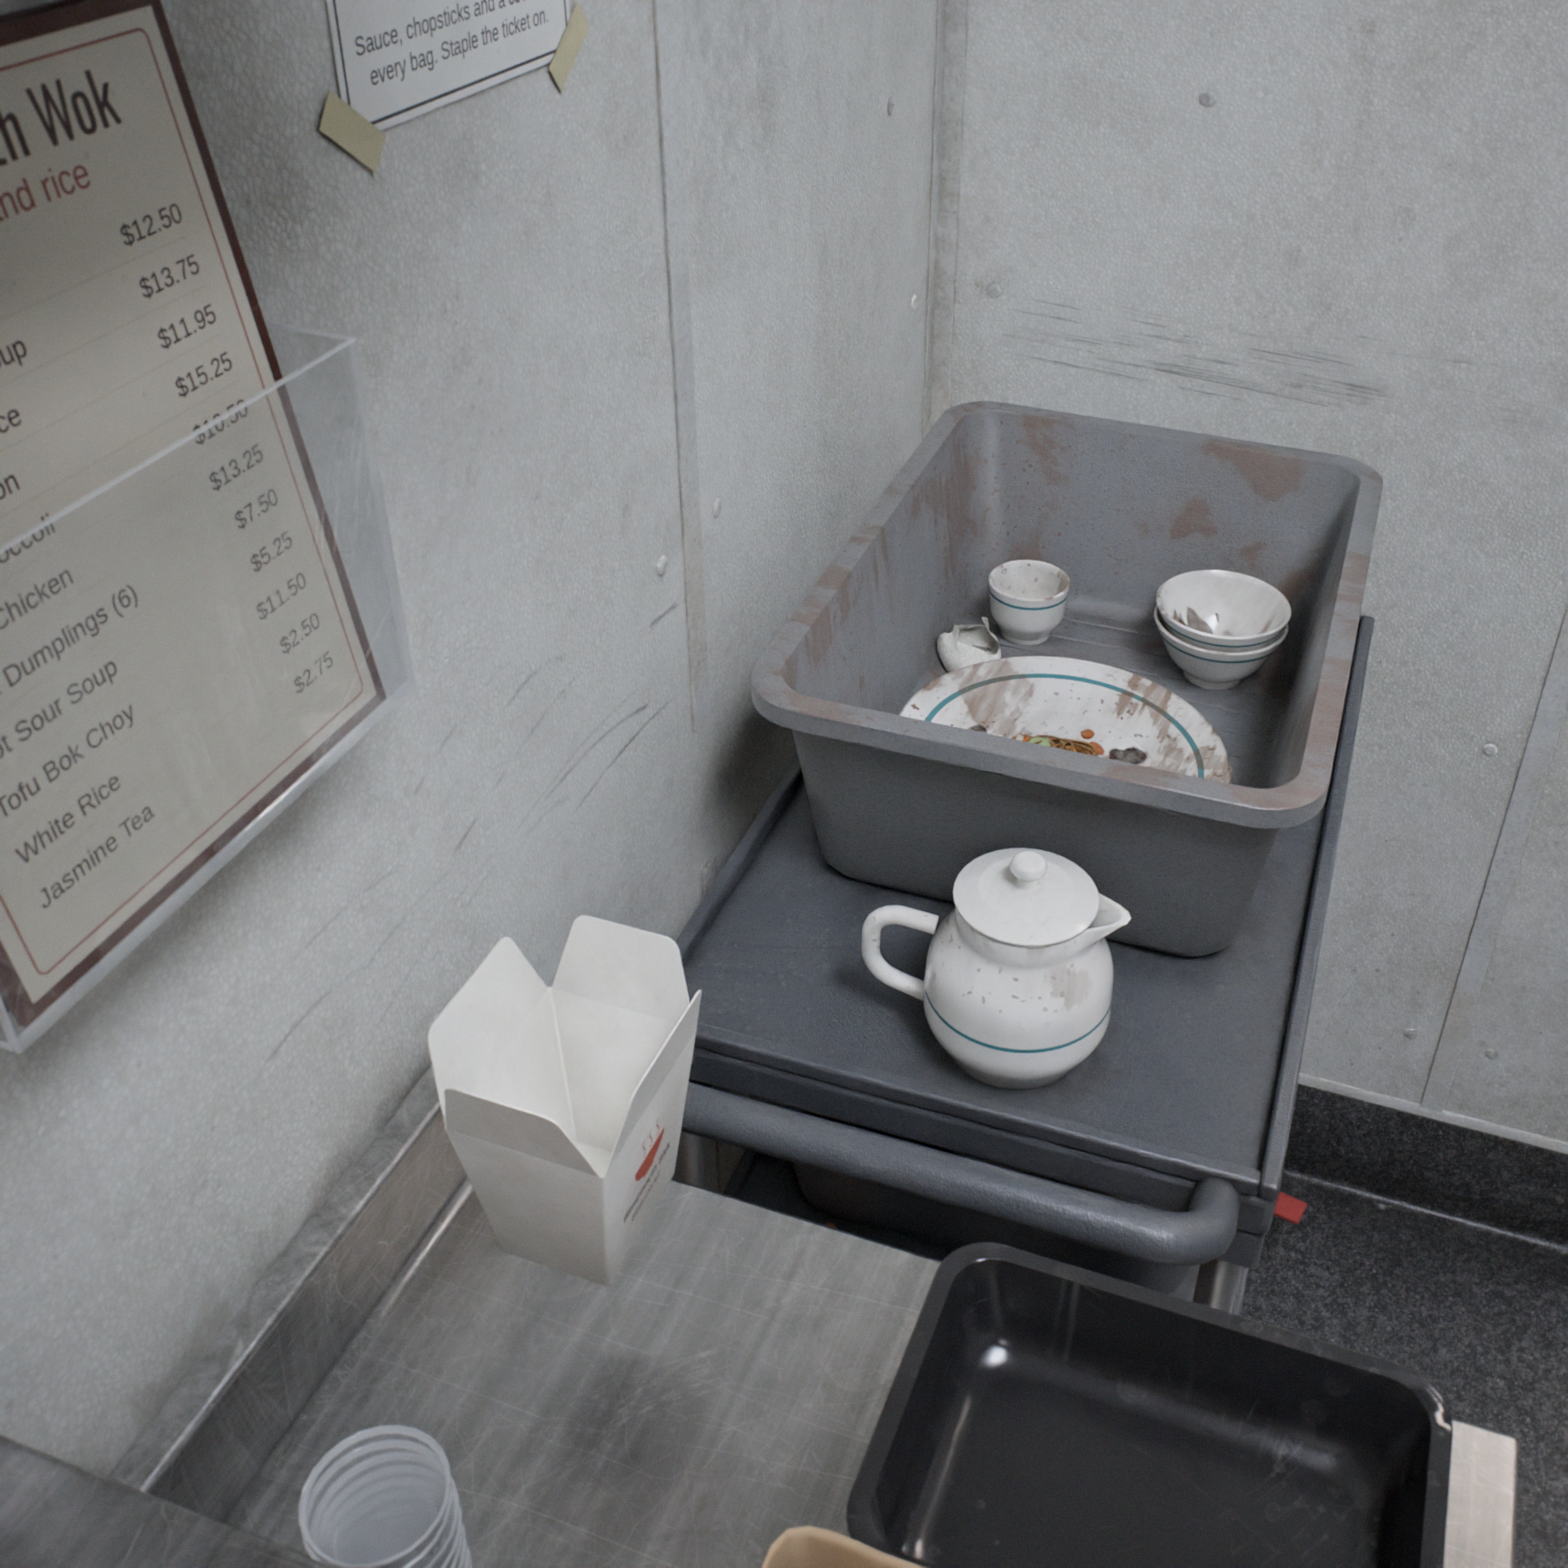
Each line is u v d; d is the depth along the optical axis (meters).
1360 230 1.435
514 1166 0.751
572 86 0.883
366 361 0.760
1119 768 1.053
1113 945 1.176
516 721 0.969
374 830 0.847
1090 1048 1.045
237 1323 0.788
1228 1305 1.077
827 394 1.368
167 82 0.587
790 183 1.199
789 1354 0.870
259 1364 0.784
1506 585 1.562
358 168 0.725
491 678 0.930
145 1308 0.747
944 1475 0.695
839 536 1.475
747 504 1.248
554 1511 0.797
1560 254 1.391
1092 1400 0.727
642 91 0.958
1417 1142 1.959
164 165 0.589
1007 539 1.557
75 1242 0.693
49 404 0.551
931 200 1.526
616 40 0.917
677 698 1.195
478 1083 0.774
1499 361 1.454
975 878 1.033
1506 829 1.699
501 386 0.876
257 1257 0.825
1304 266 1.467
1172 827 1.080
